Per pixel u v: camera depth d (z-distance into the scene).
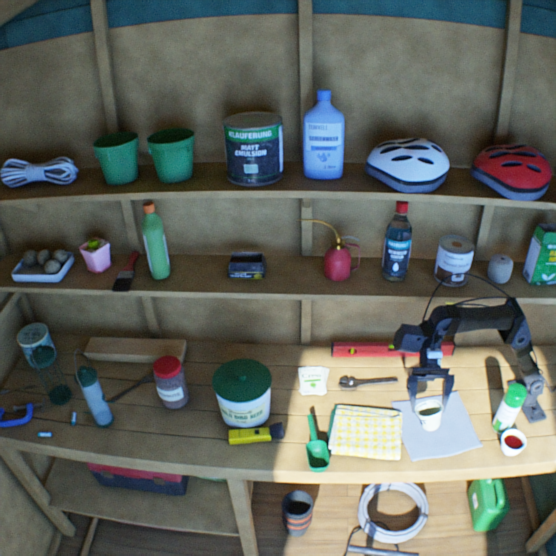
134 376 1.640
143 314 1.776
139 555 1.870
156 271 1.428
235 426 1.439
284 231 1.527
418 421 1.444
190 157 1.239
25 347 1.599
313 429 1.398
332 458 1.353
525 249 1.491
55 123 1.345
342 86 1.242
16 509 1.623
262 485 2.194
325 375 1.622
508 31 1.065
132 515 1.730
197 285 1.422
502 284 1.383
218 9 1.135
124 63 1.231
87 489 1.818
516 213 1.417
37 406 1.494
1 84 1.264
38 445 1.385
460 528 1.925
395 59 1.181
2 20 1.089
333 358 1.695
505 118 1.212
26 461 1.750
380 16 1.114
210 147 1.376
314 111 1.138
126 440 1.412
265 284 1.417
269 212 1.491
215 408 1.522
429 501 2.064
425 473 1.298
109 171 1.235
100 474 1.770
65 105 1.309
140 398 1.557
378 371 1.634
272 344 1.764
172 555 1.880
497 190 1.151
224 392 1.374
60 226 1.569
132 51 1.209
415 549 1.865
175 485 1.758
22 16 1.143
